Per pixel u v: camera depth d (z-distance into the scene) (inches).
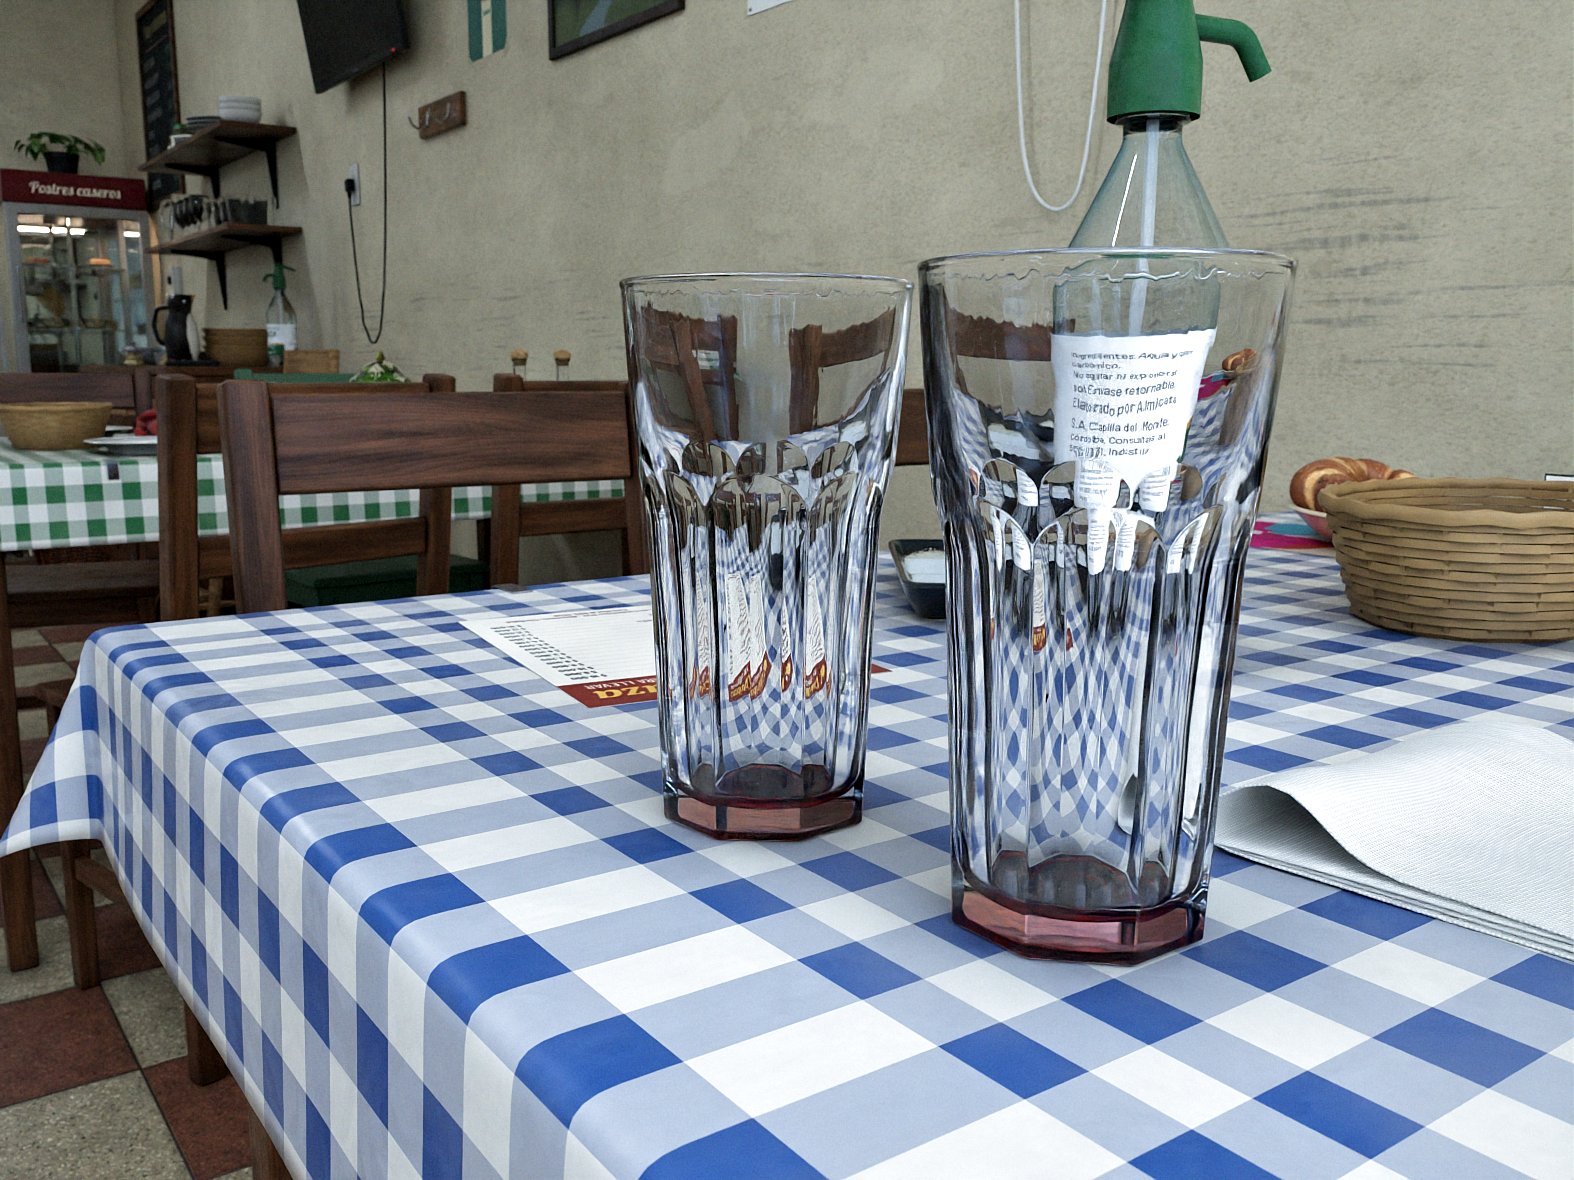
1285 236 60.79
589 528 80.24
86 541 74.50
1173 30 23.32
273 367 170.69
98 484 74.63
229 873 18.56
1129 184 67.52
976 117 75.63
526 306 124.25
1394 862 14.27
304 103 170.00
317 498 81.94
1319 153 59.06
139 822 24.06
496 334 130.16
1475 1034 11.16
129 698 24.40
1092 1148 9.51
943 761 18.80
